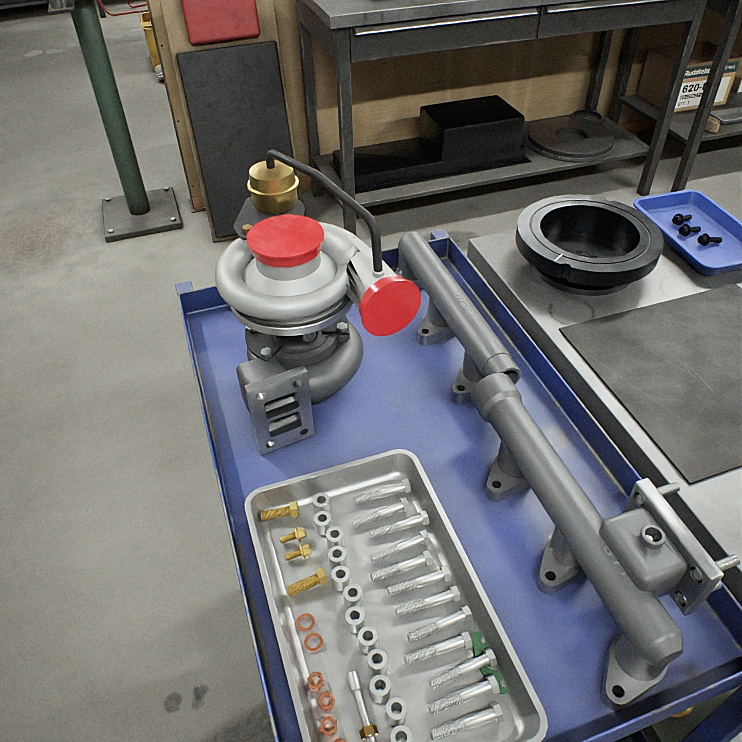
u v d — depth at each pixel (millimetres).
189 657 1462
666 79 2920
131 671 1439
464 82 2883
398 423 836
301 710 560
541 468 678
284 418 806
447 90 2882
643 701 588
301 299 710
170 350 2209
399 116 2890
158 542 1676
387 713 563
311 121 2693
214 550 1658
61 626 1515
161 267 2562
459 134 2558
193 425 1965
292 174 796
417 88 2829
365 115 2833
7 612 1540
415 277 1023
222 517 1729
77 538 1687
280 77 2442
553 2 2142
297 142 2813
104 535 1693
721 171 3082
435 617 649
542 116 3135
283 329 732
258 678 1427
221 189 2567
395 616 650
